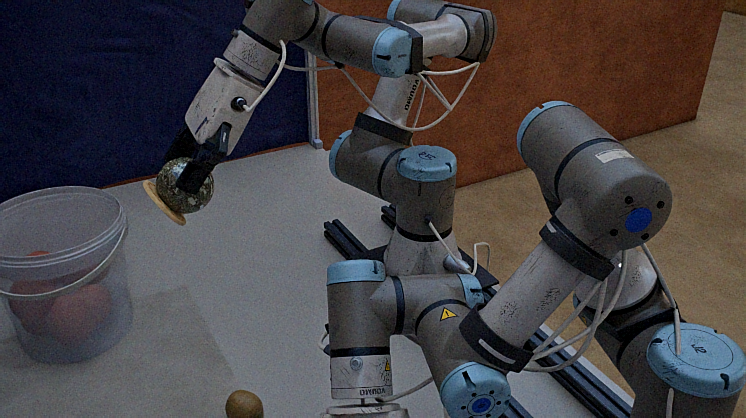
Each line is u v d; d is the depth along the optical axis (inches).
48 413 36.13
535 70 125.41
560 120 25.75
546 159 25.22
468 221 118.50
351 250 47.38
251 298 44.67
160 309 43.59
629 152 23.41
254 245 50.02
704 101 167.29
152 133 57.73
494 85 121.96
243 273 47.03
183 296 44.75
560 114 26.09
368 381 26.97
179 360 39.62
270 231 51.67
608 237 22.62
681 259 108.96
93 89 53.86
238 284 45.96
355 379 26.97
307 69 37.79
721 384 25.25
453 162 40.52
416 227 41.67
